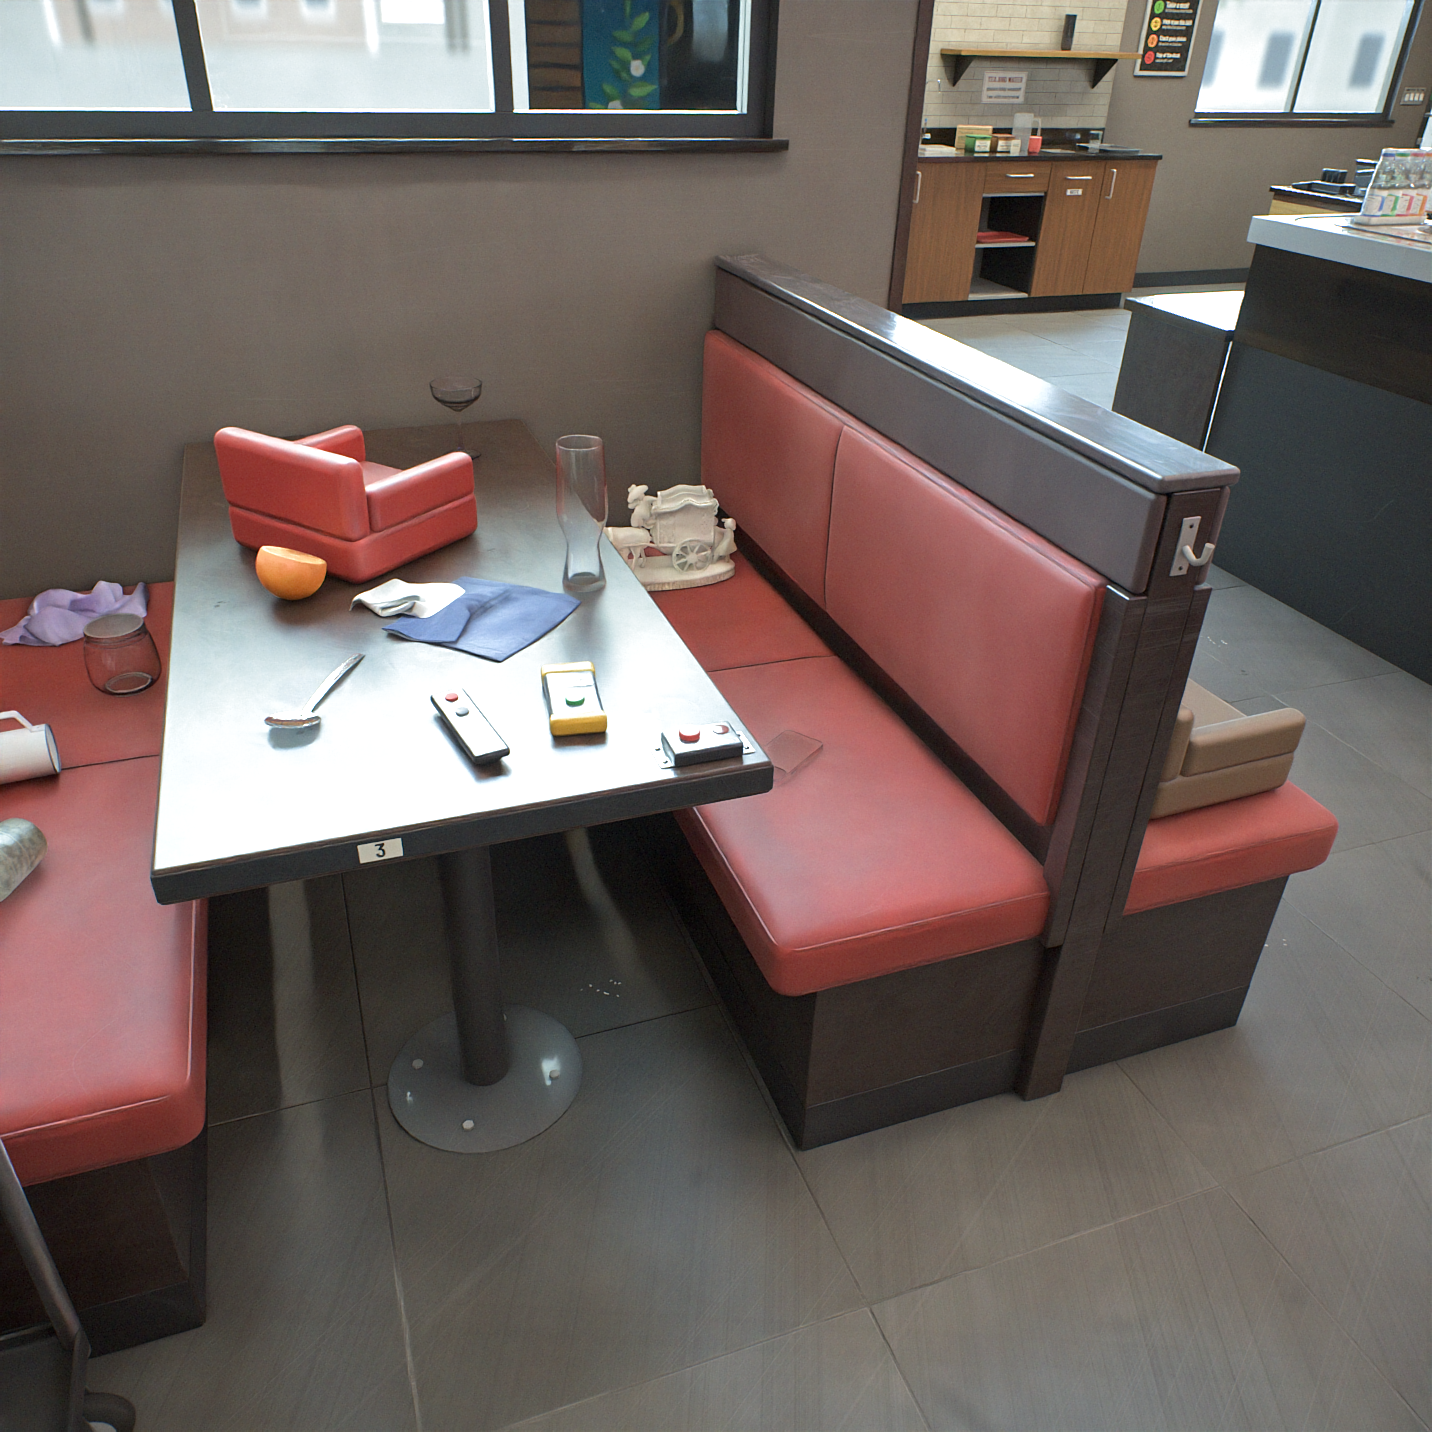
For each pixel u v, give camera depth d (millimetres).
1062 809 1618
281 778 1348
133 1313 1487
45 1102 1294
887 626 1970
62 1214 1368
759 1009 1890
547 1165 1774
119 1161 1345
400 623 1679
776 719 2039
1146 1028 1966
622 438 2698
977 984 1748
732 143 2432
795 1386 1494
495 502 2133
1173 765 1735
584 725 1435
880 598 1979
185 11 2068
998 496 1662
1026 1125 1861
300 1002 2052
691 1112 1866
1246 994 2021
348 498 1721
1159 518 1372
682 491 2471
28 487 2323
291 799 1312
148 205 2155
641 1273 1625
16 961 1475
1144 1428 1460
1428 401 3048
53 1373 1336
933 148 6704
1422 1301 1618
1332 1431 1463
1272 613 3548
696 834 1829
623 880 2366
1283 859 1831
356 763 1379
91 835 1703
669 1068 1944
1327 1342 1563
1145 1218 1720
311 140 2173
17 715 1778
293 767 1368
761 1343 1543
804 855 1704
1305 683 3169
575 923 2249
